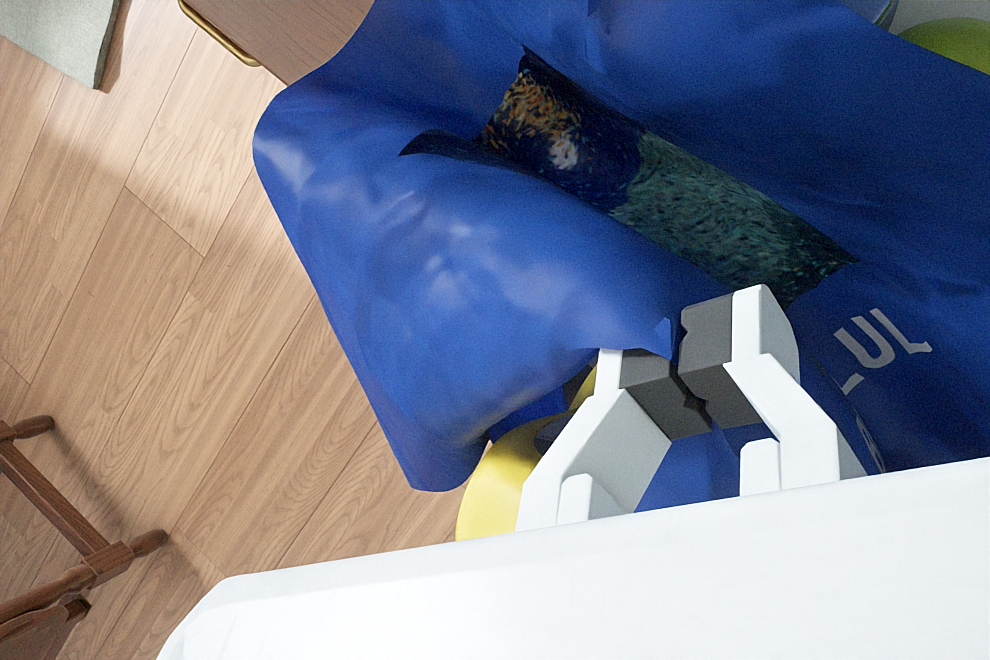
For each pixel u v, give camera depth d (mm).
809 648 97
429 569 139
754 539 109
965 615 90
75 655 1688
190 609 1545
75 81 1423
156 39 1346
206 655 157
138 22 1353
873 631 94
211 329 1410
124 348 1490
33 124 1476
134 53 1367
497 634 123
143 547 1478
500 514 217
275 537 1438
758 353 139
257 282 1357
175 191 1386
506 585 128
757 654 100
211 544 1496
